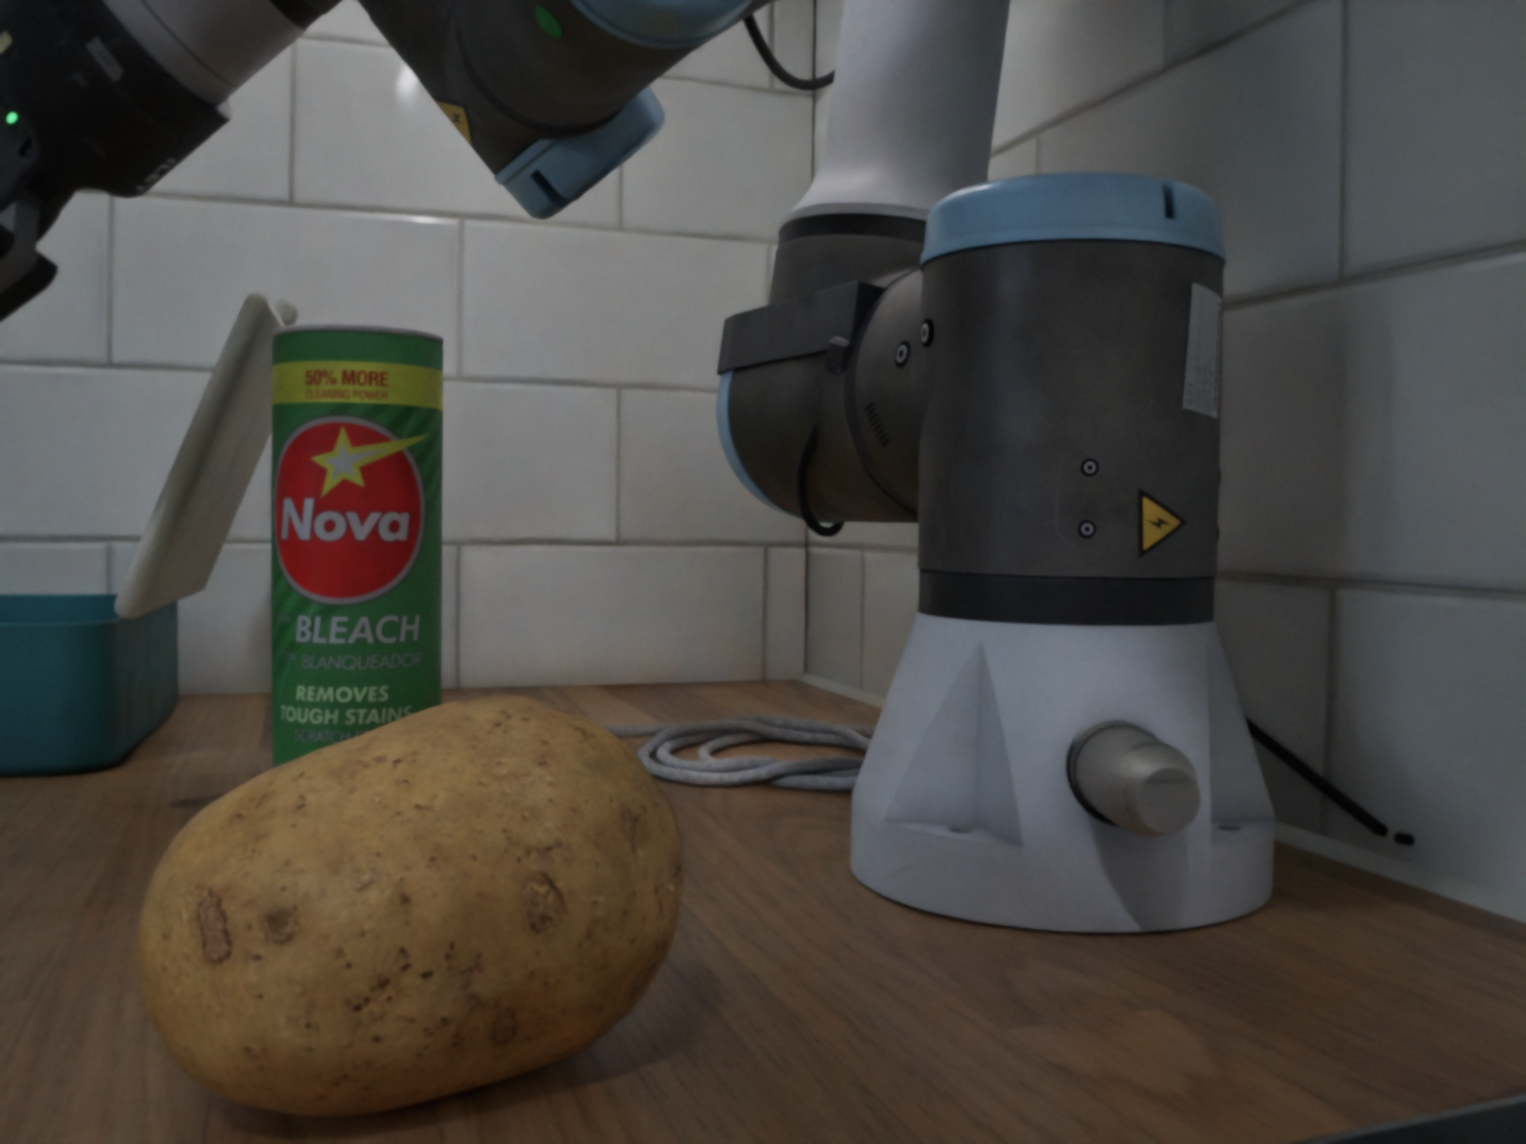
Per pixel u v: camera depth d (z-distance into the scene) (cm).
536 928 23.3
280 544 51.6
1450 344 40.2
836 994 31.1
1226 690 39.0
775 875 41.5
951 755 38.6
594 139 45.1
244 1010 21.3
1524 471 37.7
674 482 88.0
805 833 47.1
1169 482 37.6
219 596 79.2
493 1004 22.9
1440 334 40.5
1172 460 37.6
